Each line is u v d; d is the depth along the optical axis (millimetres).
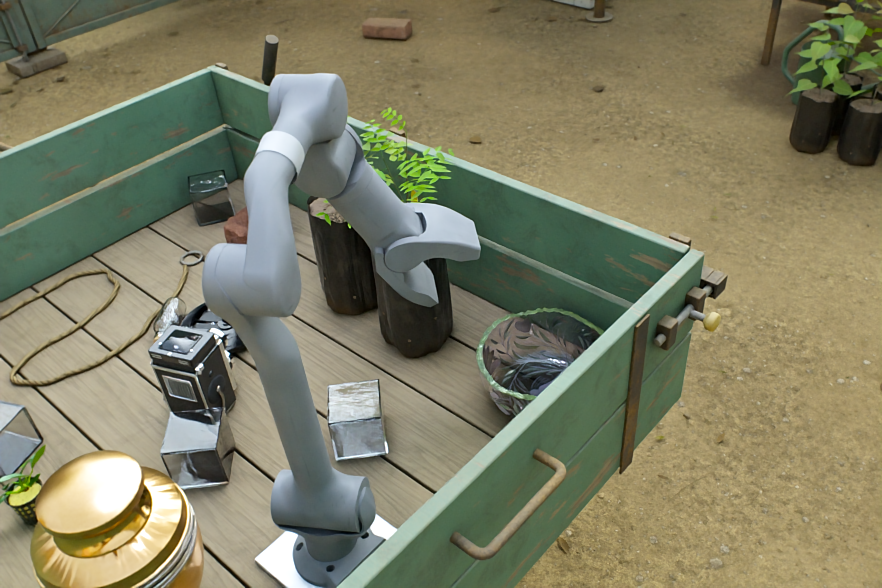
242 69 3808
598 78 3506
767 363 2093
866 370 2053
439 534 795
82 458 853
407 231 967
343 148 894
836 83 2786
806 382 2033
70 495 807
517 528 822
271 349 772
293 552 1029
